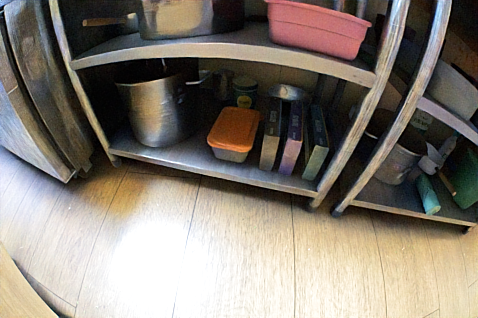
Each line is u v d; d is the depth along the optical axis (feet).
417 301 1.123
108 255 1.598
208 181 2.238
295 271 1.572
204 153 2.001
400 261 1.490
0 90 0.714
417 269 1.374
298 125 1.619
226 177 1.871
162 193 2.118
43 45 0.924
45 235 1.609
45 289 1.180
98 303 1.258
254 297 1.431
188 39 1.043
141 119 1.765
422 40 1.340
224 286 1.496
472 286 0.841
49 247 1.522
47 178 2.204
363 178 1.392
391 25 0.558
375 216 1.898
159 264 1.598
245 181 1.841
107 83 1.999
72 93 1.520
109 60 1.137
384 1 1.250
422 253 1.487
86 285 1.349
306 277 1.527
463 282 0.982
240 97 2.275
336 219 1.906
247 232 1.839
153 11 0.928
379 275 1.439
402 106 0.872
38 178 2.195
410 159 1.400
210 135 1.792
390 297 1.254
